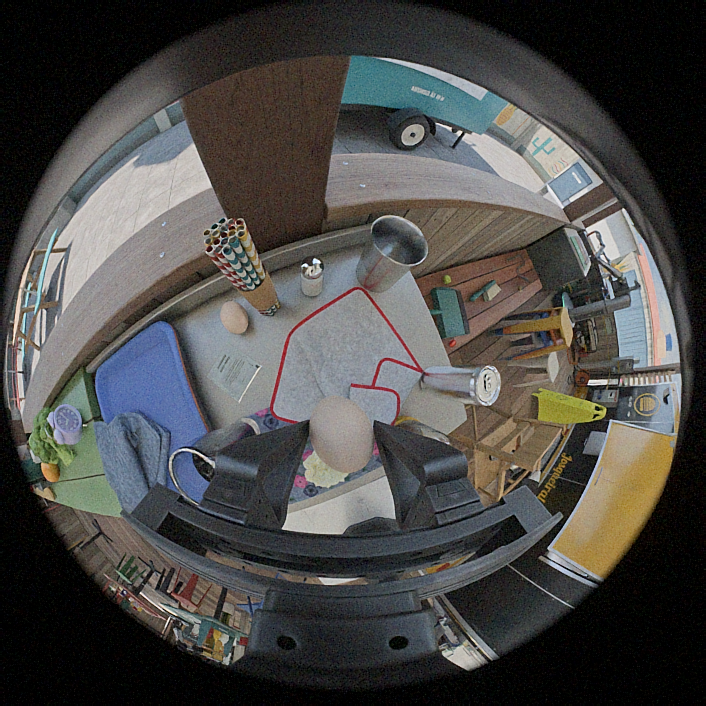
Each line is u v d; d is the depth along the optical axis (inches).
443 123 55.32
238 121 2.92
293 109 3.30
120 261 6.71
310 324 12.63
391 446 3.73
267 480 3.30
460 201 12.53
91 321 5.74
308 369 12.27
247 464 2.26
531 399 61.57
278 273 12.71
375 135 65.24
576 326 69.80
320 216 10.54
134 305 7.45
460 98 32.04
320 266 9.84
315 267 9.69
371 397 12.29
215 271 11.15
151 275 7.33
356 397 11.73
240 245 5.02
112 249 35.58
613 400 36.10
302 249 11.60
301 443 4.39
